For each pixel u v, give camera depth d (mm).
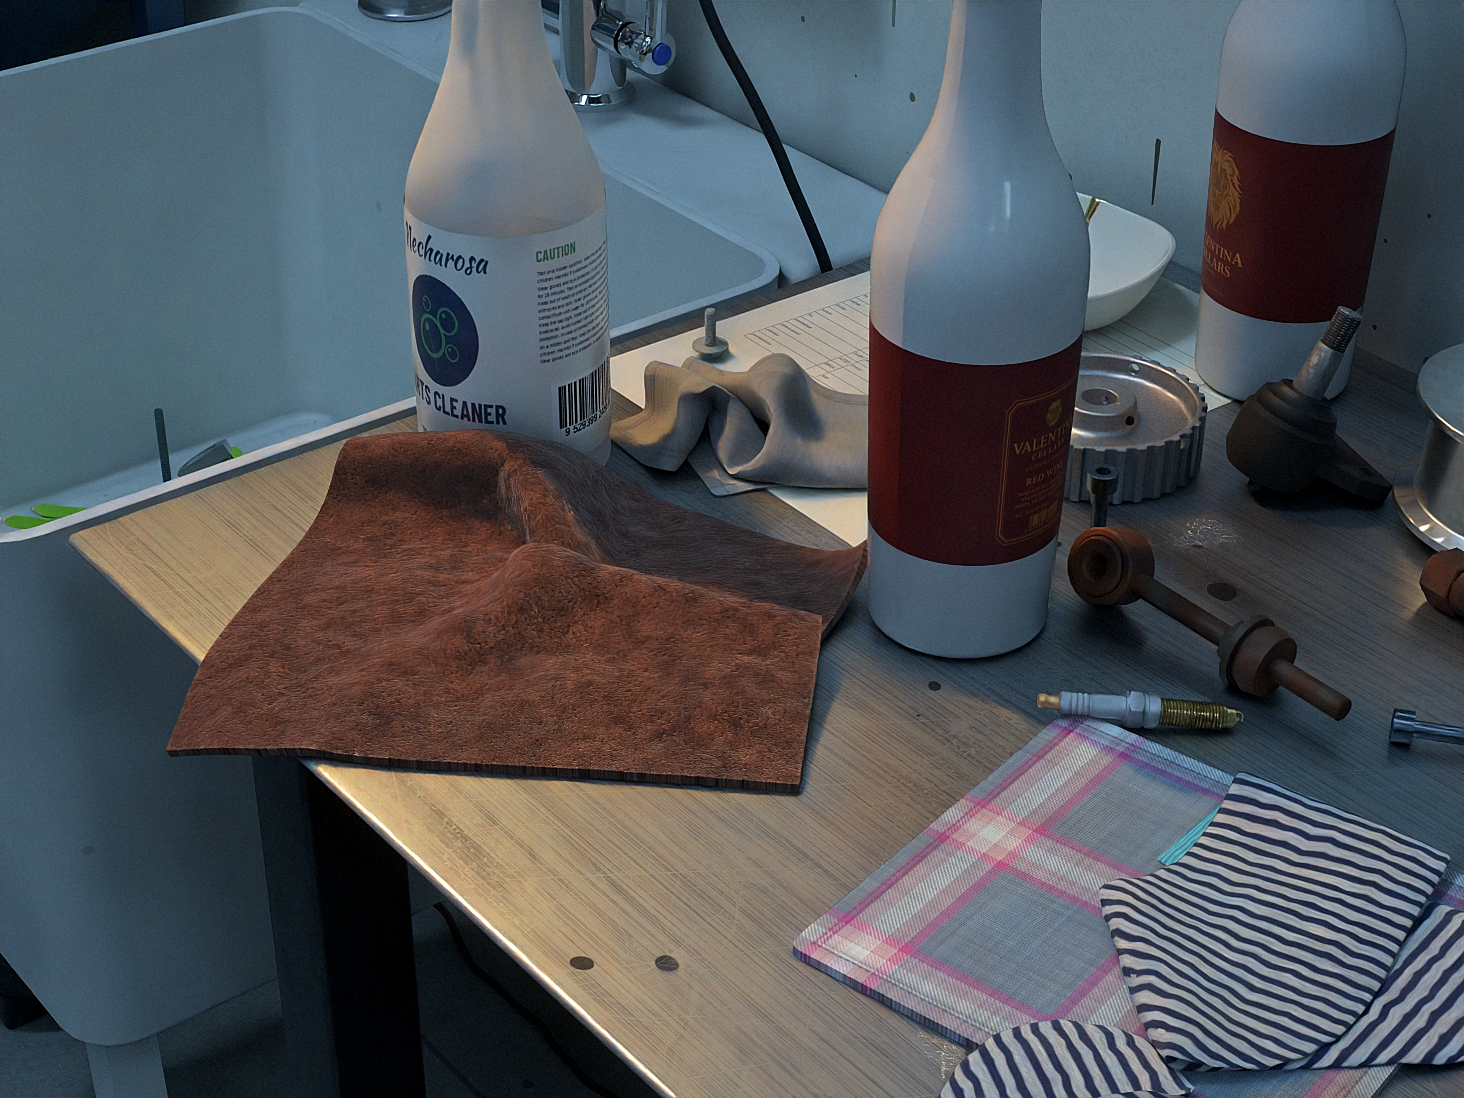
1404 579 1046
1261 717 961
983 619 980
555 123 1025
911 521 963
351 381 1835
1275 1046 793
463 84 1015
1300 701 970
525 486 1036
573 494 1049
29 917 1310
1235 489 1108
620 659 977
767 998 824
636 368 1201
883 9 1437
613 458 1128
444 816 906
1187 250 1308
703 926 855
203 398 1825
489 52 1007
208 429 1838
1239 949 832
